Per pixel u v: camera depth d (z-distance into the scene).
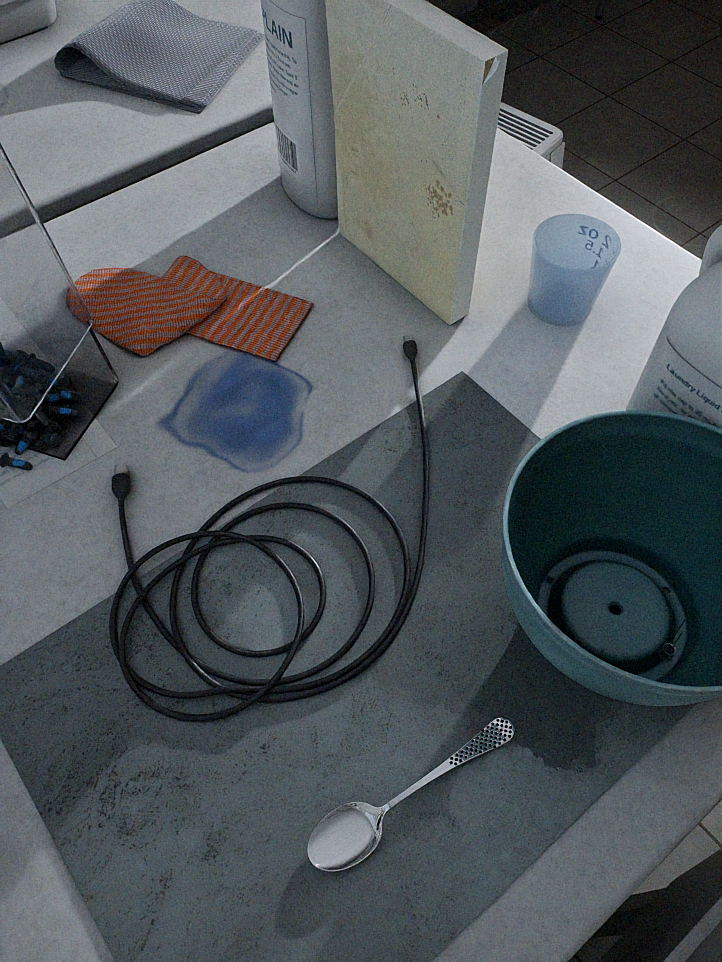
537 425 0.566
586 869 0.406
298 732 0.445
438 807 0.422
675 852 1.293
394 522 0.515
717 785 0.429
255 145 0.755
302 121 0.620
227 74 0.816
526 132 2.011
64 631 0.480
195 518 0.525
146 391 0.587
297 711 0.451
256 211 0.701
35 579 0.501
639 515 0.484
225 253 0.671
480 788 0.427
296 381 0.591
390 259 0.639
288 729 0.446
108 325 0.620
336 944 0.388
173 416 0.572
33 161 0.743
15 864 0.411
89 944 0.391
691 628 0.468
